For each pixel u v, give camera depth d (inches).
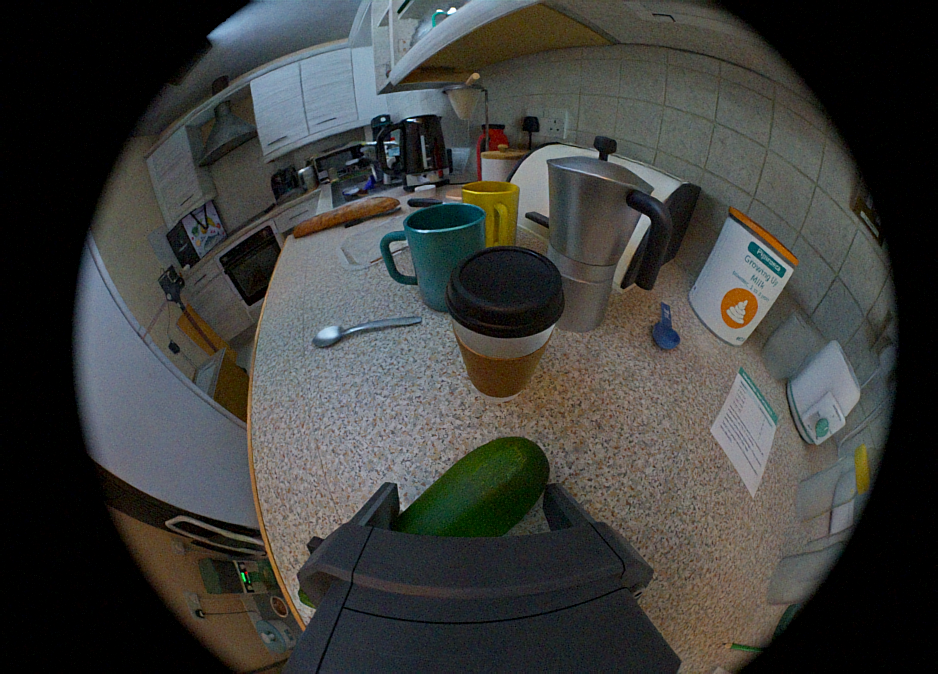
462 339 5.12
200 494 10.93
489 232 11.76
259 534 21.37
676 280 12.29
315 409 7.04
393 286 11.47
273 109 23.46
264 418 6.55
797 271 5.10
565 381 7.82
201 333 33.28
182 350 27.03
